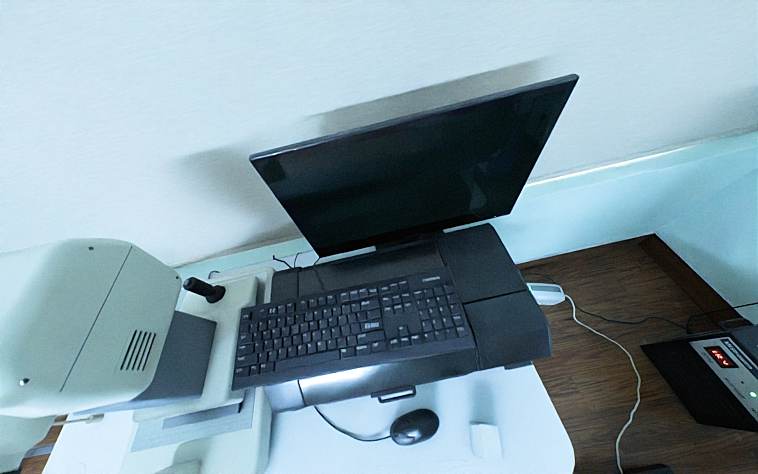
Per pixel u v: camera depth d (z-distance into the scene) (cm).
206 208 69.5
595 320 124.5
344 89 48.9
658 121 72.0
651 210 109.7
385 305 42.5
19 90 40.1
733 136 84.9
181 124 49.1
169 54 39.6
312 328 42.5
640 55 53.9
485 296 43.8
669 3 46.2
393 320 41.7
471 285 45.3
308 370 39.9
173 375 41.3
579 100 61.0
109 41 37.1
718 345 84.8
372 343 39.9
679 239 123.1
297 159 37.4
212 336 51.6
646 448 97.1
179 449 47.9
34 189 55.3
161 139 50.9
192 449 47.6
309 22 39.3
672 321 119.0
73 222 65.3
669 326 118.1
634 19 47.5
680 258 123.4
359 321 42.0
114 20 35.3
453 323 40.0
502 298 42.9
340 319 42.5
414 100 53.4
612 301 128.1
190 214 70.4
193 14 36.2
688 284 122.6
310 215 48.3
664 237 129.5
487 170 46.4
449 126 37.2
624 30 48.8
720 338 84.0
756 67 62.0
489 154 43.2
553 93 35.6
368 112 53.9
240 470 44.6
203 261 92.1
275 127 53.0
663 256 130.8
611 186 86.2
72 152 49.9
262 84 45.6
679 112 70.4
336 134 36.0
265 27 38.9
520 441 45.2
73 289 28.5
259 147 56.4
